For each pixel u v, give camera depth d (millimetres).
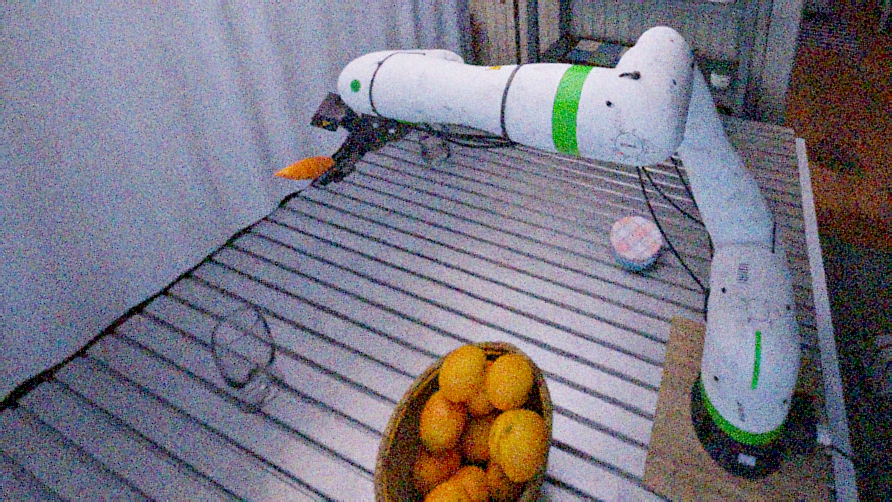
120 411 719
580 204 1155
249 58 1035
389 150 1346
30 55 712
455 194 1181
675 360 798
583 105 550
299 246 1020
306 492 641
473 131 1444
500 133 604
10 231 709
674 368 785
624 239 997
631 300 911
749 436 631
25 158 714
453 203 1151
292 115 1138
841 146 2820
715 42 2011
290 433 705
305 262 981
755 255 724
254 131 1051
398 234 1056
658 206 1163
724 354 615
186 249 949
